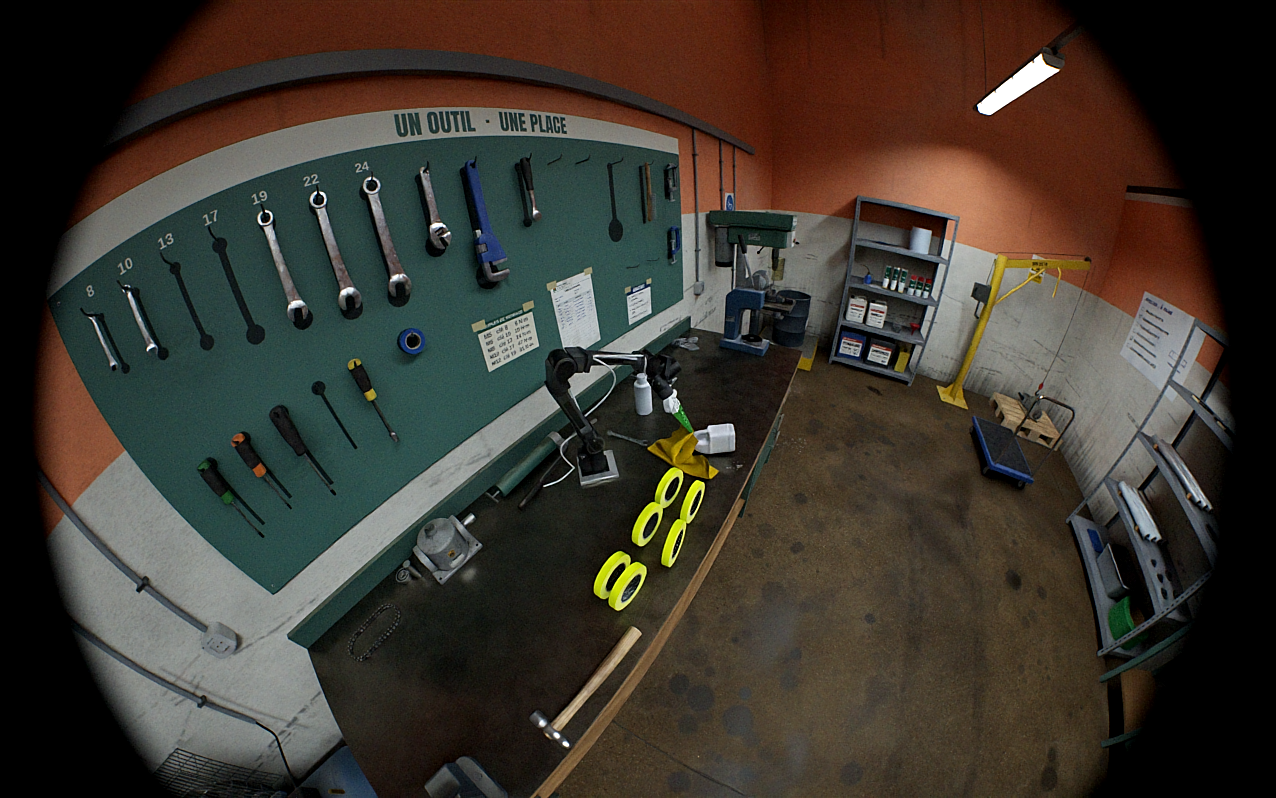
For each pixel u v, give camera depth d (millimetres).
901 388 2798
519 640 634
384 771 331
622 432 1237
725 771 808
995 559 1212
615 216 1156
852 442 2261
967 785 396
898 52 1303
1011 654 759
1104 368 1120
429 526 737
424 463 811
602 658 600
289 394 466
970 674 798
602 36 735
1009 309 1971
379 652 566
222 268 278
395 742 393
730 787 751
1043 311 1693
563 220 961
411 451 768
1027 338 1937
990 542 1311
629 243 1282
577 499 987
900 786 544
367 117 386
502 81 592
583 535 878
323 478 528
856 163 2270
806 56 1819
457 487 946
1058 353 1713
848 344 3080
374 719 424
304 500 527
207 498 319
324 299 482
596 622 672
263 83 171
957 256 2126
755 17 1538
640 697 1111
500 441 1065
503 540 872
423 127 496
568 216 971
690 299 1979
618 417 1316
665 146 1246
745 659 1199
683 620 1397
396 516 781
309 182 360
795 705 982
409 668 547
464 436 909
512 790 357
